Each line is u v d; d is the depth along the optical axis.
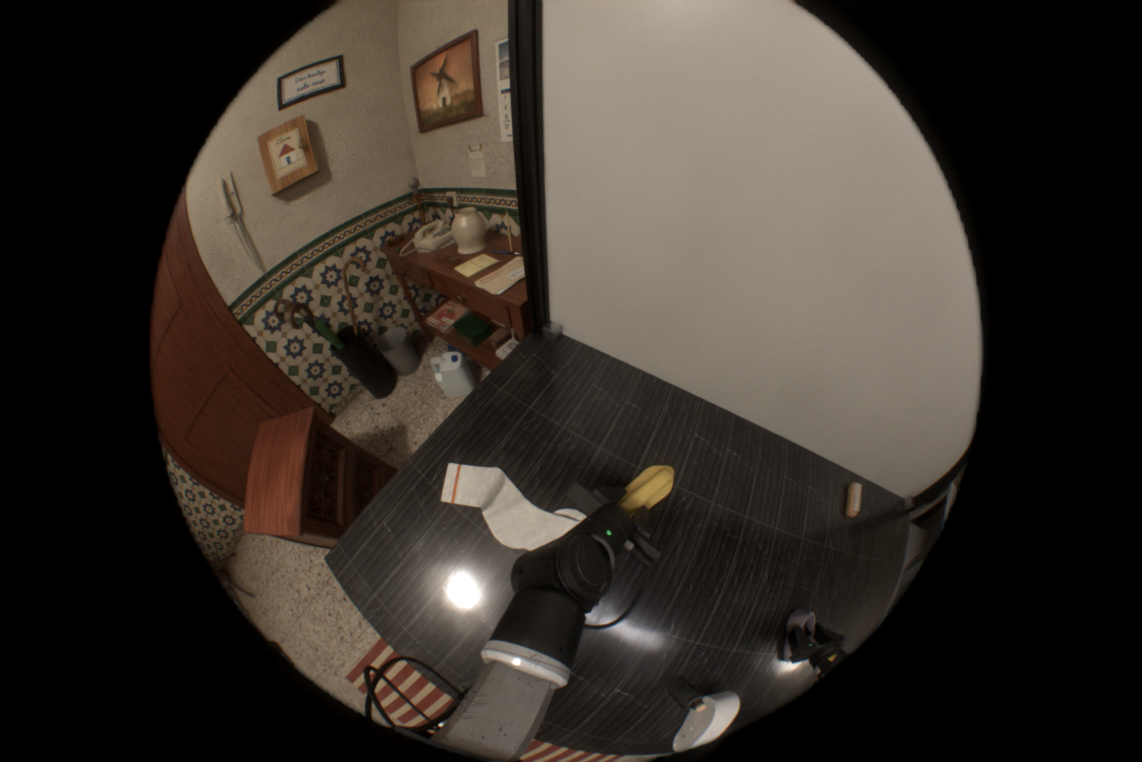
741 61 0.128
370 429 1.187
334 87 0.416
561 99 0.282
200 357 0.338
